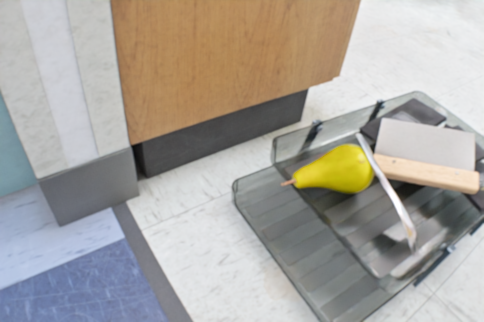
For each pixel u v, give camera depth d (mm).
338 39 568
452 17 1445
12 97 305
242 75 496
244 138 611
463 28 1342
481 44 1222
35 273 395
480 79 963
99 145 409
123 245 445
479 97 870
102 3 303
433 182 451
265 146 619
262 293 416
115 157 434
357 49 982
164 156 524
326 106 735
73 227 454
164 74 417
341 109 733
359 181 425
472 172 440
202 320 383
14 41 275
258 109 582
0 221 442
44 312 361
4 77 288
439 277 448
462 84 914
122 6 330
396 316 403
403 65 945
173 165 548
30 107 324
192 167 564
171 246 453
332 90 787
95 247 436
